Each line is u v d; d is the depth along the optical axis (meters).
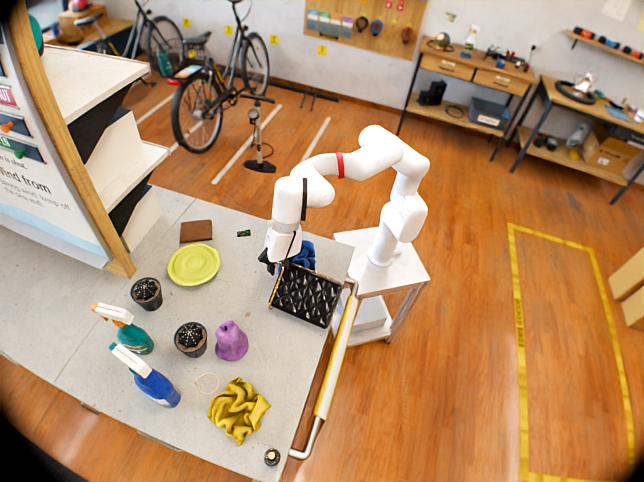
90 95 0.746
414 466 1.539
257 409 0.815
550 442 1.665
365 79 3.626
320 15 3.228
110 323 0.959
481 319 2.152
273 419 0.858
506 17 2.844
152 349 0.924
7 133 0.681
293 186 0.818
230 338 0.882
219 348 0.936
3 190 0.892
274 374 0.938
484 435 1.669
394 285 1.418
